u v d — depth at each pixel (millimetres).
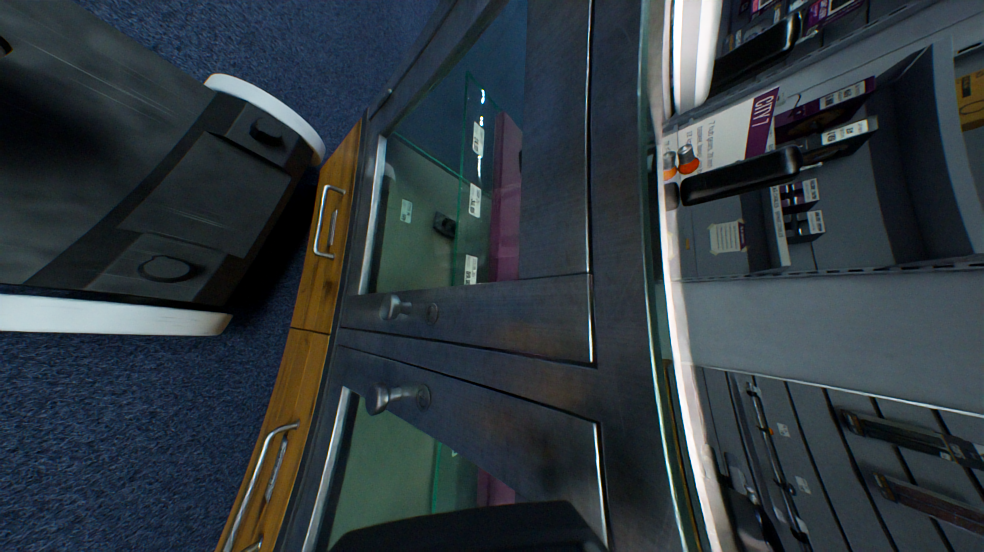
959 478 1250
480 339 214
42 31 490
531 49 232
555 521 90
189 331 516
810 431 1414
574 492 146
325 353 464
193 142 541
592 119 175
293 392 539
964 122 1289
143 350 595
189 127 555
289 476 444
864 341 1389
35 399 539
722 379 1600
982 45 1391
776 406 1476
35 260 452
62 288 453
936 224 1285
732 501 266
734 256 1654
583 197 171
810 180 1431
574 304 162
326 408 419
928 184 1306
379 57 1064
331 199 629
